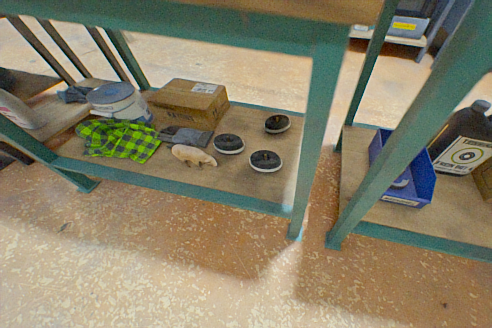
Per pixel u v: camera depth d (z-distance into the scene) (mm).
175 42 1927
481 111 597
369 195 443
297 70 1705
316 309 635
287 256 732
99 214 790
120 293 630
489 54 201
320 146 354
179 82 890
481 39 193
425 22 1767
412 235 617
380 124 1285
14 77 1047
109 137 735
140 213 803
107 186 872
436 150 723
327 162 1044
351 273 709
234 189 682
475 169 781
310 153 374
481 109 593
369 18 182
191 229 774
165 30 254
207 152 784
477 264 756
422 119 272
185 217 804
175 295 636
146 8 238
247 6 194
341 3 177
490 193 695
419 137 296
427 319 636
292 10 189
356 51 2068
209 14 229
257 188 691
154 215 801
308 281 684
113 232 749
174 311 610
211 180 700
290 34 228
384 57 2011
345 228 612
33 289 623
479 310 661
